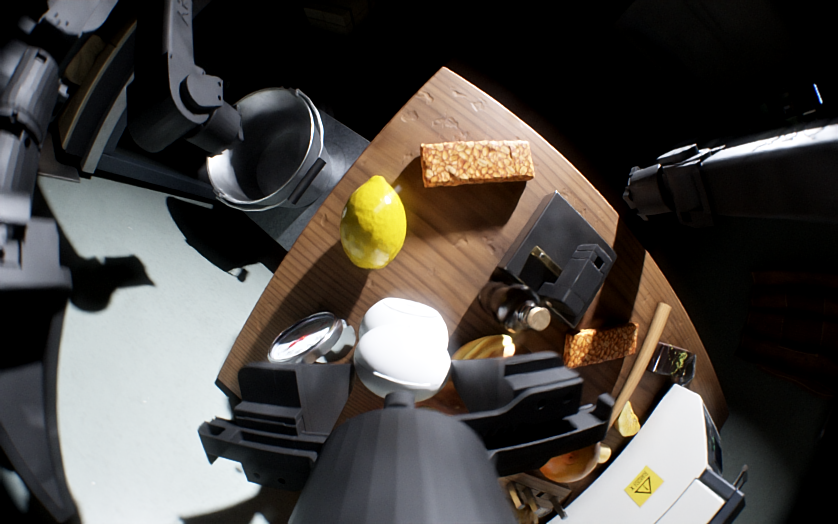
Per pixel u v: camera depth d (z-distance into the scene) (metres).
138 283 0.276
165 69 0.116
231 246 0.664
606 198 1.146
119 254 0.271
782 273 0.261
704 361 0.278
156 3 0.090
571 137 1.131
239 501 0.157
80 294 0.161
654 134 1.135
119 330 0.193
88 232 0.224
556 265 0.234
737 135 0.402
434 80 0.256
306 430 0.091
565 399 0.082
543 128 1.128
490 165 0.246
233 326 0.402
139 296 0.261
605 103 1.125
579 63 1.113
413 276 0.264
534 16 1.096
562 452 0.073
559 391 0.080
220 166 0.474
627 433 0.263
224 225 0.744
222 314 0.404
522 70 1.114
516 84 1.117
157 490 0.102
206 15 0.302
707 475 0.114
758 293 0.352
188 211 0.607
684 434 0.189
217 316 0.388
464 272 0.264
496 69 1.112
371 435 0.056
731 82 0.590
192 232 0.540
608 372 0.273
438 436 0.057
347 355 0.266
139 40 0.101
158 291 0.305
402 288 0.264
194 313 0.344
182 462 0.147
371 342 0.152
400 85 1.111
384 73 1.107
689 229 0.857
